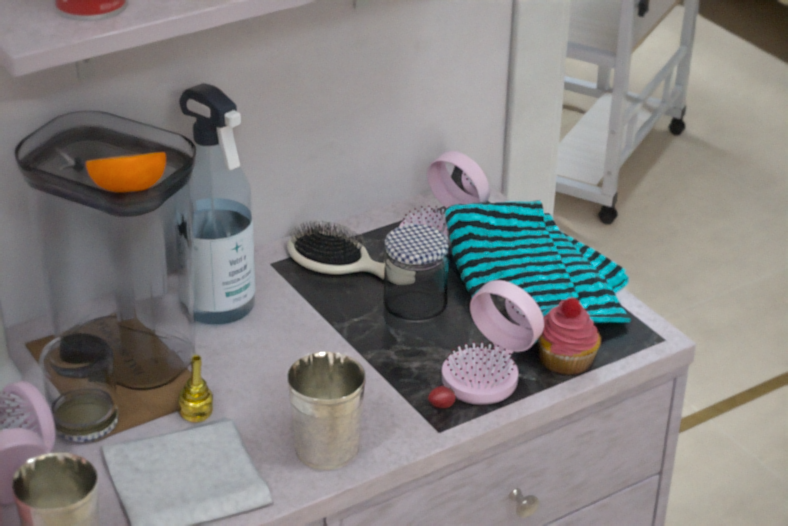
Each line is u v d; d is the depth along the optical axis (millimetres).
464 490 1549
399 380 1572
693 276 3063
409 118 1808
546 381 1574
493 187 1941
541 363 1598
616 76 3029
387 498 1487
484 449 1523
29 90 1519
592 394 1575
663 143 3501
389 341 1626
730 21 4039
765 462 2608
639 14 2932
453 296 1695
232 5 1418
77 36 1357
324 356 1466
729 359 2842
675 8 4100
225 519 1404
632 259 3110
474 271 1687
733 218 3243
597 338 1582
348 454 1457
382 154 1813
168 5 1412
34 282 1634
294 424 1449
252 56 1645
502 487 1581
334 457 1450
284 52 1665
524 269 1682
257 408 1534
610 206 3188
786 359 2844
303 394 1477
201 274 1608
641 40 3099
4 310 1630
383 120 1788
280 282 1715
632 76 3771
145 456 1463
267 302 1683
